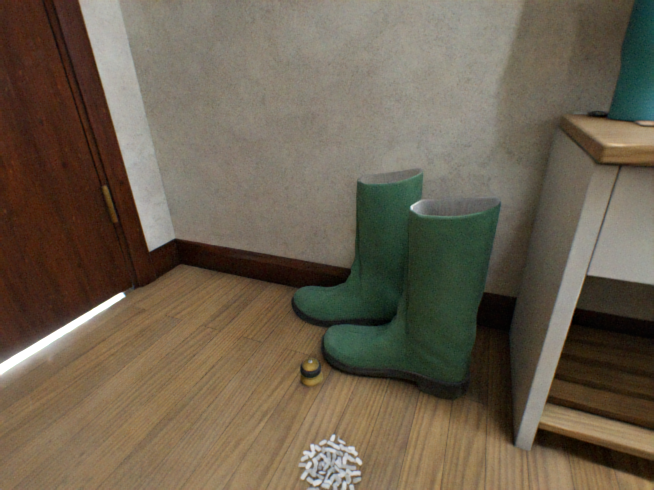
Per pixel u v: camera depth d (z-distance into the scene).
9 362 0.752
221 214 0.993
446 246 0.514
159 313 0.893
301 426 0.596
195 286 1.003
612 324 0.705
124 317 0.883
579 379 0.597
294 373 0.702
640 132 0.394
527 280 0.656
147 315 0.887
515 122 0.637
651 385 0.577
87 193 0.838
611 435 0.501
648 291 0.666
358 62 0.696
